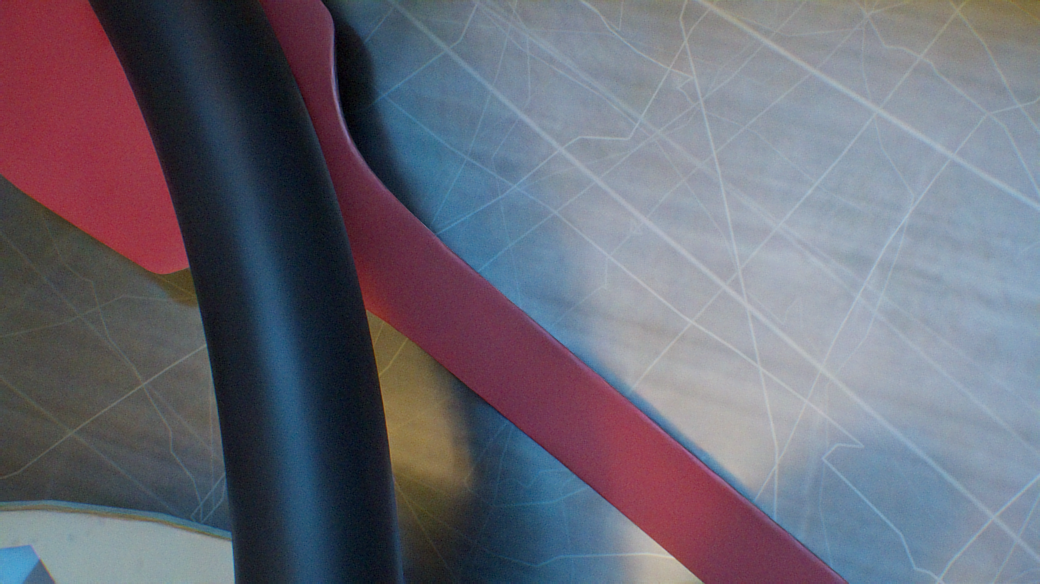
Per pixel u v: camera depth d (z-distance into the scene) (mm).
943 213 236
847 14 241
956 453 233
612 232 249
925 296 236
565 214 251
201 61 239
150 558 246
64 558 250
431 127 258
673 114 247
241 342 228
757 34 245
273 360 226
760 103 244
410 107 259
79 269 273
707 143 246
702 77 247
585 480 246
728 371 243
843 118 240
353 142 255
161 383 268
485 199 255
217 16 241
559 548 248
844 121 240
